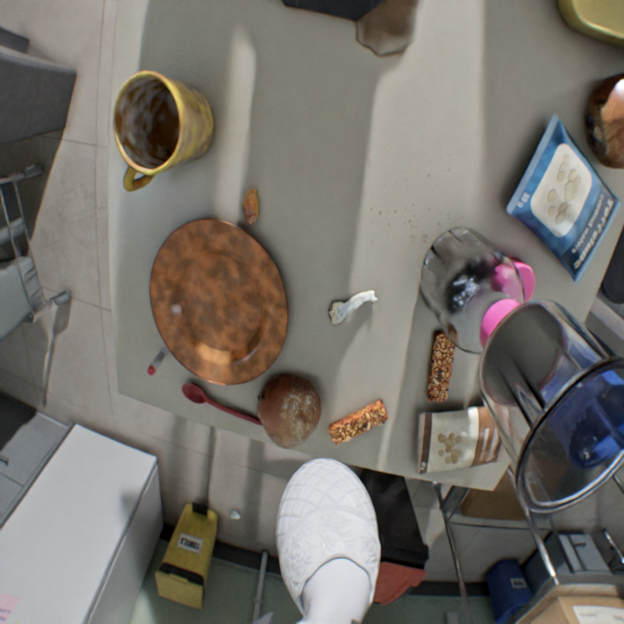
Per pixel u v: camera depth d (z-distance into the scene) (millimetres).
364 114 342
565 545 1676
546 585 666
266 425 455
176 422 1538
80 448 1459
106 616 1099
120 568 1234
